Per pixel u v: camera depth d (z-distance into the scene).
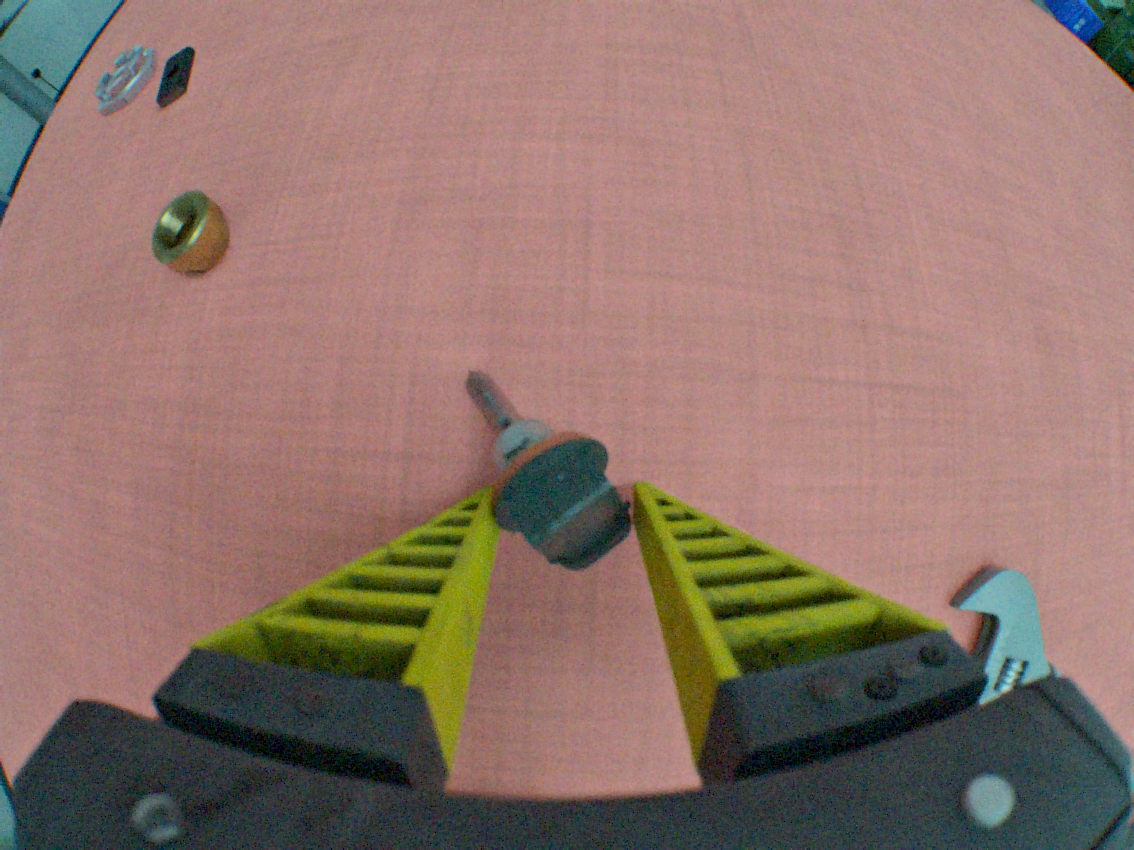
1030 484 0.138
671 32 0.165
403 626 0.067
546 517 0.107
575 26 0.166
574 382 0.146
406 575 0.084
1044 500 0.137
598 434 0.144
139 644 0.135
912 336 0.147
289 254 0.153
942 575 0.135
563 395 0.145
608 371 0.146
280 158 0.159
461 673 0.075
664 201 0.153
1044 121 0.165
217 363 0.149
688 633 0.070
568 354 0.147
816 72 0.163
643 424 0.144
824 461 0.142
